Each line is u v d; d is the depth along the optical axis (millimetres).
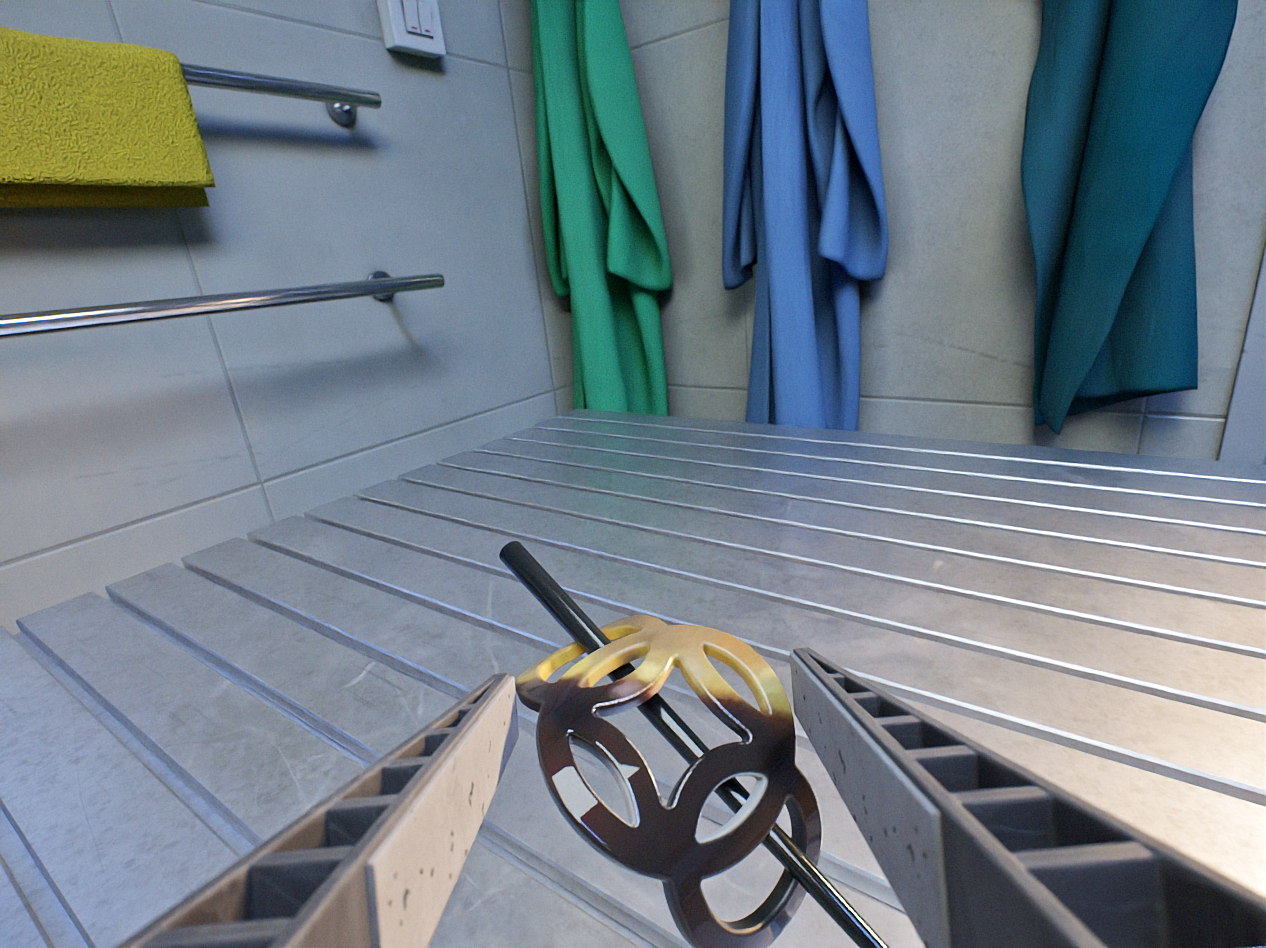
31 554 712
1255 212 731
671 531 582
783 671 380
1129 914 62
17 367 684
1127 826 67
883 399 1051
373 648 444
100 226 725
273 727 372
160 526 808
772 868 261
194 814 315
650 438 875
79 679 440
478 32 1091
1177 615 398
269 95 846
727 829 129
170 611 519
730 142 912
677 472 733
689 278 1189
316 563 596
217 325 831
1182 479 592
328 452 972
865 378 1057
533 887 263
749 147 936
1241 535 485
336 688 402
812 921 240
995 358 935
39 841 307
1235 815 266
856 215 923
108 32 709
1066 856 63
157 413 791
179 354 801
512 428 1268
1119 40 660
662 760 322
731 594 468
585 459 810
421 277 911
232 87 752
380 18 949
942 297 950
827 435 818
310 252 914
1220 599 415
